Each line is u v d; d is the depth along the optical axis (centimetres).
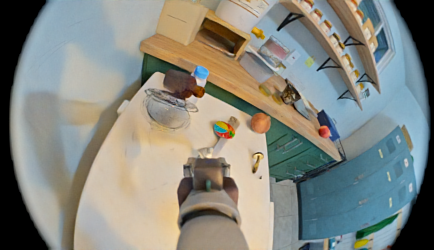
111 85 30.7
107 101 31.7
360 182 74.6
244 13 42.7
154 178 22.4
